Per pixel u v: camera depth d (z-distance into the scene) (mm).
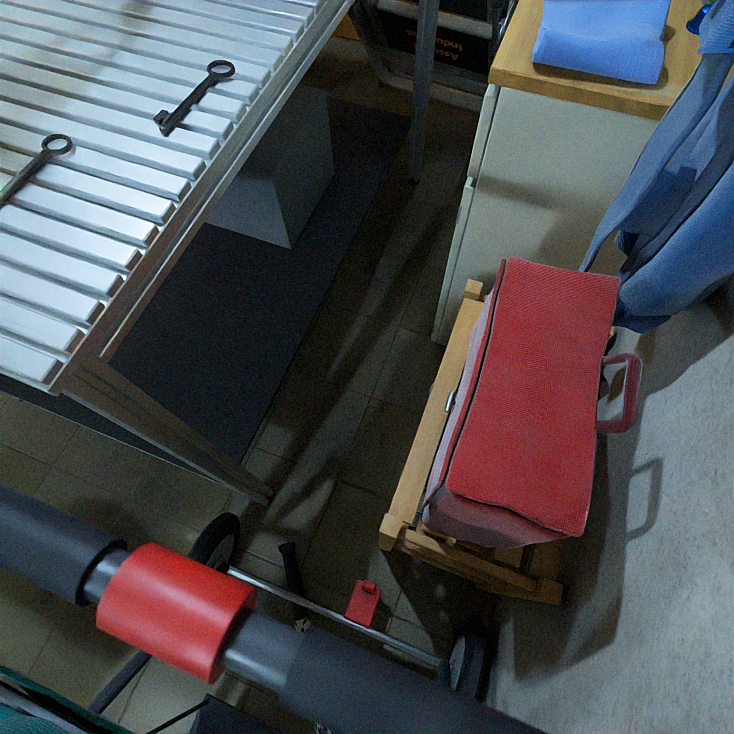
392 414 1310
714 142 444
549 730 602
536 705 666
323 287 1213
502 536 553
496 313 514
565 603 686
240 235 1292
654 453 577
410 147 1523
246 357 1135
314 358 1389
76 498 1236
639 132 602
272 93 589
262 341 1152
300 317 1177
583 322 504
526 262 543
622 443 680
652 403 628
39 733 334
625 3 604
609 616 551
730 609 372
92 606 1128
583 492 425
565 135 643
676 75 585
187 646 187
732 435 442
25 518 215
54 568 204
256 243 1279
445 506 505
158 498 1231
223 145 515
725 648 363
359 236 1575
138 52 574
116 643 1094
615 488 652
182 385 1108
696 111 383
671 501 505
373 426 1297
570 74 591
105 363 467
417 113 1416
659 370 641
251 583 1140
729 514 409
